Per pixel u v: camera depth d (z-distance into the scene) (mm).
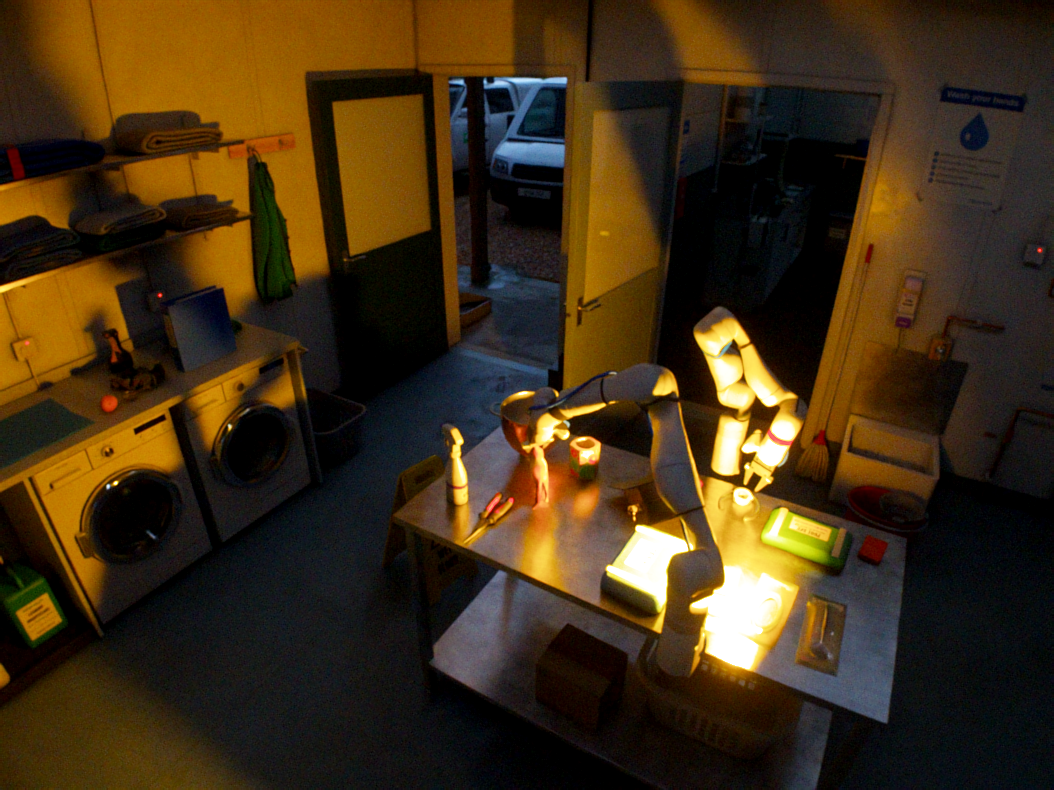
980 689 2278
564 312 4326
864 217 3120
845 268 3287
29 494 2109
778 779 1827
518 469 2094
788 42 2966
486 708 2279
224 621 2609
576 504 1932
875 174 3007
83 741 2062
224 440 2835
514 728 2207
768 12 2951
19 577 2276
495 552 1743
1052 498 3106
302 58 3334
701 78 3247
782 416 1619
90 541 2362
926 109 2776
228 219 2929
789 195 6473
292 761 2067
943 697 2261
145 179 2776
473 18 3767
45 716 2132
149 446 2552
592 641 2077
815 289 6508
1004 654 2418
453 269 4930
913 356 3277
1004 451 3213
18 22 2100
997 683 2295
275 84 3237
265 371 2992
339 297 3912
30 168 2104
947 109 2727
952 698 2253
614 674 1961
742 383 1945
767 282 5694
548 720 2028
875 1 2690
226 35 2909
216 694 2288
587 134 2705
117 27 2452
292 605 2704
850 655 1425
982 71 2582
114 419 2358
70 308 2629
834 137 7380
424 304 4667
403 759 2092
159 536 2656
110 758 2016
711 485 2022
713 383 4587
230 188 3185
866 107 7051
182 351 2679
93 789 1906
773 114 6409
